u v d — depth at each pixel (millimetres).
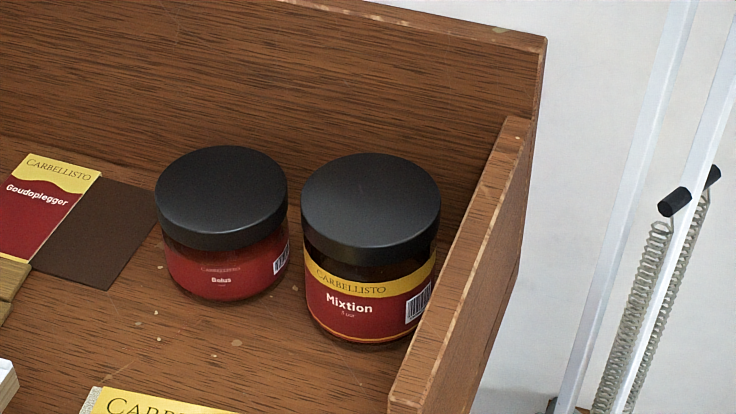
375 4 564
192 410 546
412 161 608
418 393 438
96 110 662
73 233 639
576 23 539
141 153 673
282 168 643
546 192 612
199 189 585
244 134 636
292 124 619
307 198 552
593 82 557
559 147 590
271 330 592
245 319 598
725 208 580
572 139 584
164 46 613
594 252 629
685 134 559
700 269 612
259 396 561
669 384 677
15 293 604
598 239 622
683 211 467
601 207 606
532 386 718
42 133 691
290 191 653
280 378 569
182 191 584
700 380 666
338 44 574
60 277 615
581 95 565
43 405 554
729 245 595
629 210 492
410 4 563
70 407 554
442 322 465
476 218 510
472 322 516
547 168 601
